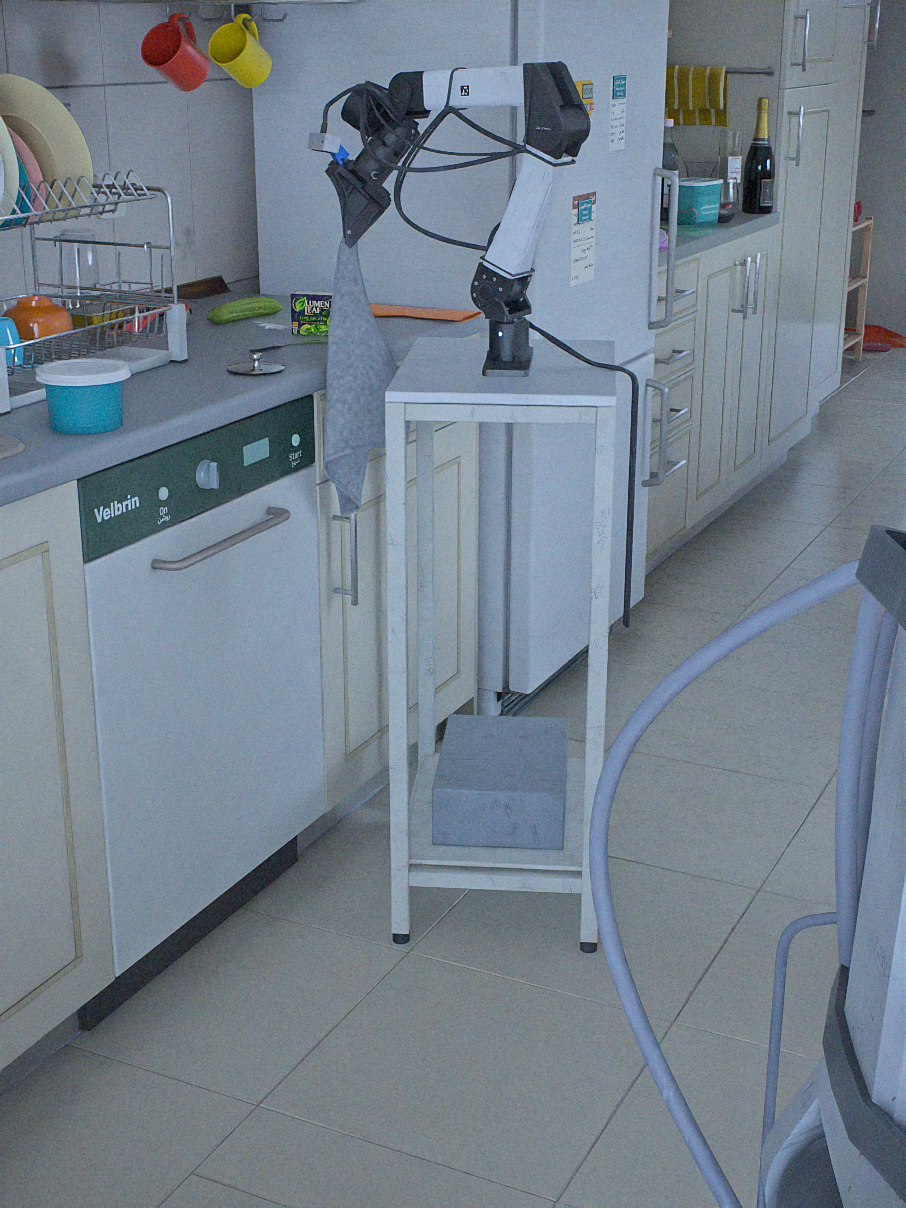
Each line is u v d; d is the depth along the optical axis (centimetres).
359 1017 250.4
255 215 346.2
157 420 227.8
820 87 508.1
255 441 251.4
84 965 231.9
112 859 234.2
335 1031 246.9
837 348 621.4
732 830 308.8
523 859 266.4
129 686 231.6
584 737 348.9
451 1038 245.3
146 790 239.2
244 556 253.6
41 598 211.5
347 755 293.9
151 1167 217.4
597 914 54.2
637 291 364.4
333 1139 223.0
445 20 307.1
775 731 352.1
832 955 267.4
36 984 222.7
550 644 348.9
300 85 324.2
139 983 256.0
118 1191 212.9
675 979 260.6
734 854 299.8
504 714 350.5
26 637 210.0
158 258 318.4
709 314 441.8
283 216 334.7
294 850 294.2
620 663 389.4
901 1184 41.7
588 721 254.2
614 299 352.5
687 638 405.4
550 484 335.6
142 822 239.5
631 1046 243.5
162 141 314.1
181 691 243.5
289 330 294.9
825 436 604.8
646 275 368.1
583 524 355.9
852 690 45.4
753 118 480.6
